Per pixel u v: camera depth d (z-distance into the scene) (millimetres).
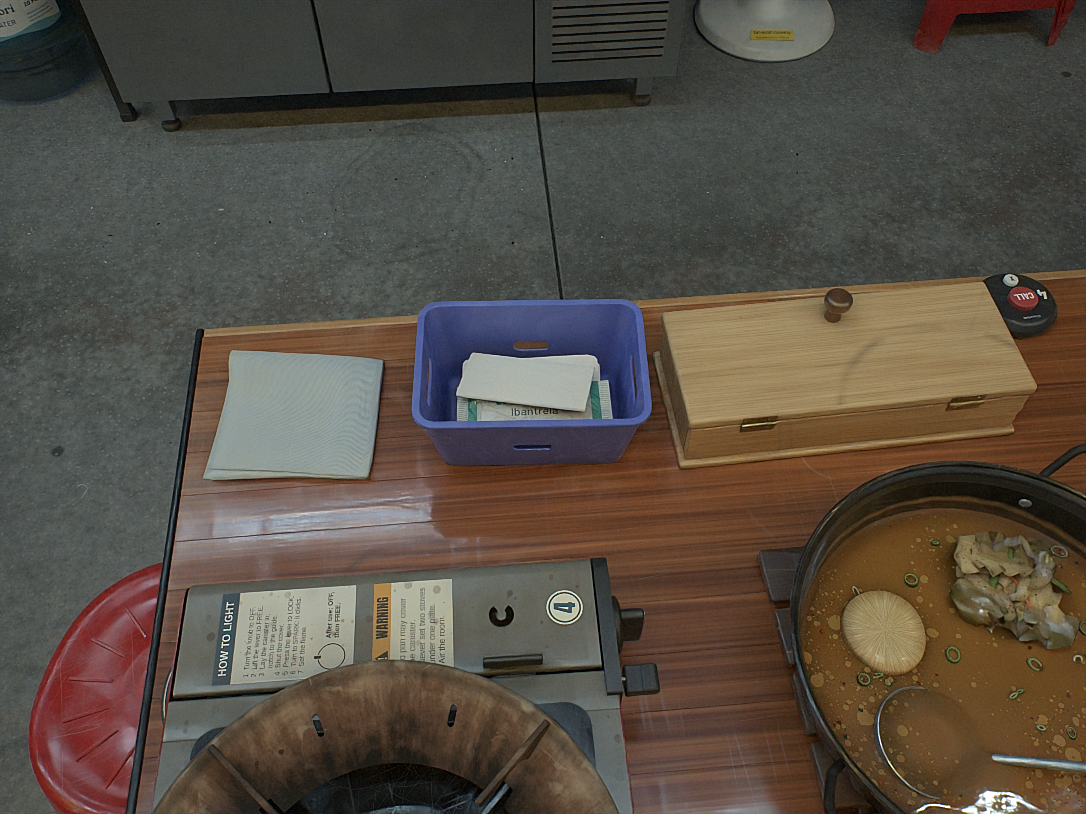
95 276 1934
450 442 771
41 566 1579
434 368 819
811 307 836
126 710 986
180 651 633
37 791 1384
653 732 695
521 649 634
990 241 1989
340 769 576
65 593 1553
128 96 2011
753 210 2041
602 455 800
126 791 944
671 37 2008
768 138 2168
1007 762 637
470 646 635
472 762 573
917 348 811
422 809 590
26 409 1753
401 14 1913
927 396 784
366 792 595
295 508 797
